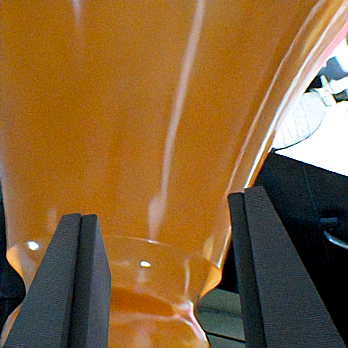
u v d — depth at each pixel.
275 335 0.096
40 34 0.249
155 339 0.233
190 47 0.242
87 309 0.111
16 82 0.255
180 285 0.247
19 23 0.253
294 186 2.925
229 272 3.736
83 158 0.243
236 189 0.255
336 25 0.270
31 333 0.105
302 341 0.094
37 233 0.247
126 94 0.242
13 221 0.257
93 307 0.114
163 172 0.242
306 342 0.094
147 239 0.239
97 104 0.243
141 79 0.241
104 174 0.242
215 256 0.251
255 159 0.260
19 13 0.252
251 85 0.250
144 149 0.241
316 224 3.193
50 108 0.248
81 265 0.118
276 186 2.941
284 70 0.257
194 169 0.245
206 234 0.248
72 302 0.112
